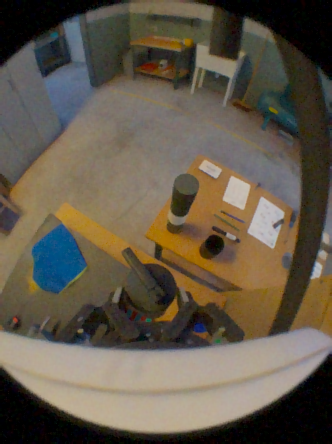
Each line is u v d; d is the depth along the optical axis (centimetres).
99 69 222.2
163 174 179.0
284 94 152.6
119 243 69.0
